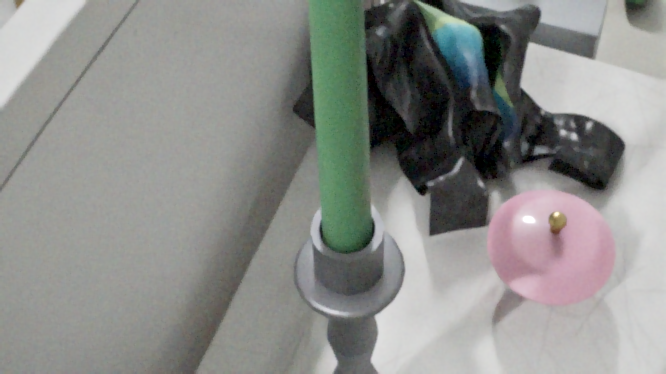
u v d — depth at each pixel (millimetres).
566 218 546
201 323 622
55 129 392
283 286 598
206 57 525
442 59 648
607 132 651
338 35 275
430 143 665
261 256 613
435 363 561
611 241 564
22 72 363
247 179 640
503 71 631
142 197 491
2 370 393
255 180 656
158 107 483
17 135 366
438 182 589
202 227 583
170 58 482
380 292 376
